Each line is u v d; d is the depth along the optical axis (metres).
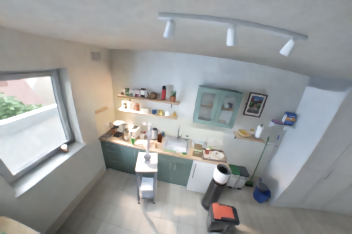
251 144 2.354
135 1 0.453
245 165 2.577
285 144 2.083
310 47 0.588
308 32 0.437
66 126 1.665
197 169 2.075
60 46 1.202
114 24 0.761
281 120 2.029
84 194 1.942
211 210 1.619
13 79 0.930
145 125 2.557
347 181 1.588
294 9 0.324
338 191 1.696
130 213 1.834
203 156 1.962
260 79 1.869
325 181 1.655
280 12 0.363
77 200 1.778
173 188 2.385
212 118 1.966
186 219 1.845
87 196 1.964
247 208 2.058
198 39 0.986
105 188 2.180
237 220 1.474
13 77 0.927
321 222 1.743
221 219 1.467
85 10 0.525
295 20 0.382
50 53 1.110
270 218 1.859
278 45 0.721
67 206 1.584
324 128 1.369
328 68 0.908
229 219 1.453
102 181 2.310
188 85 2.126
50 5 0.445
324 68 0.946
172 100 2.109
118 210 1.847
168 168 2.235
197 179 2.172
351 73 0.898
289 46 0.505
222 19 0.520
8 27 0.729
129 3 0.471
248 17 0.465
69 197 1.624
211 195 1.886
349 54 0.547
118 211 1.832
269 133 2.196
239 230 1.697
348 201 1.744
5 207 0.868
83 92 1.701
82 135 1.809
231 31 0.528
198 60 1.936
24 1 0.413
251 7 0.384
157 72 2.127
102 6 0.494
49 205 1.289
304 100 1.768
